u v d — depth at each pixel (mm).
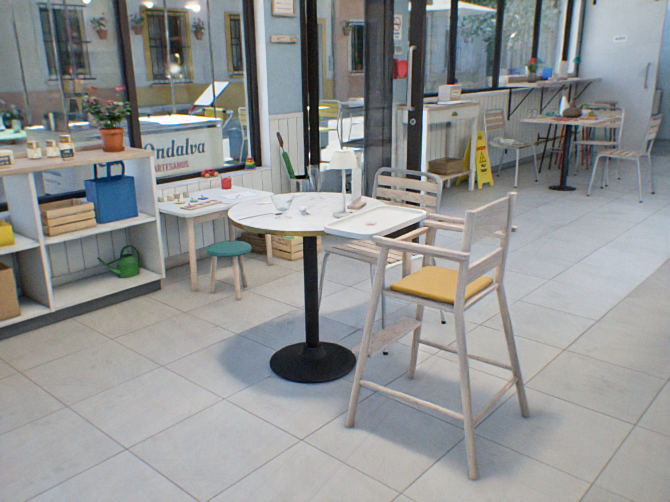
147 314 3464
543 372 2775
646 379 2709
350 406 2349
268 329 3250
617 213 5536
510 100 7501
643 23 8206
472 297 2144
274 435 2335
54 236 3292
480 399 2563
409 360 2899
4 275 3119
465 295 2105
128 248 3956
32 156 3279
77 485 2079
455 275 2297
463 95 6680
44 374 2817
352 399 2337
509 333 2329
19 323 3219
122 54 3813
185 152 4619
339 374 2745
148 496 2021
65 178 4080
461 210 5722
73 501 2005
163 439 2321
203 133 4709
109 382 2738
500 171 7636
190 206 3734
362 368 2293
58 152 3355
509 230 2205
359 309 3495
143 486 2068
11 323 3163
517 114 7740
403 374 2775
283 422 2417
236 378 2756
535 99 8045
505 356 2926
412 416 2447
